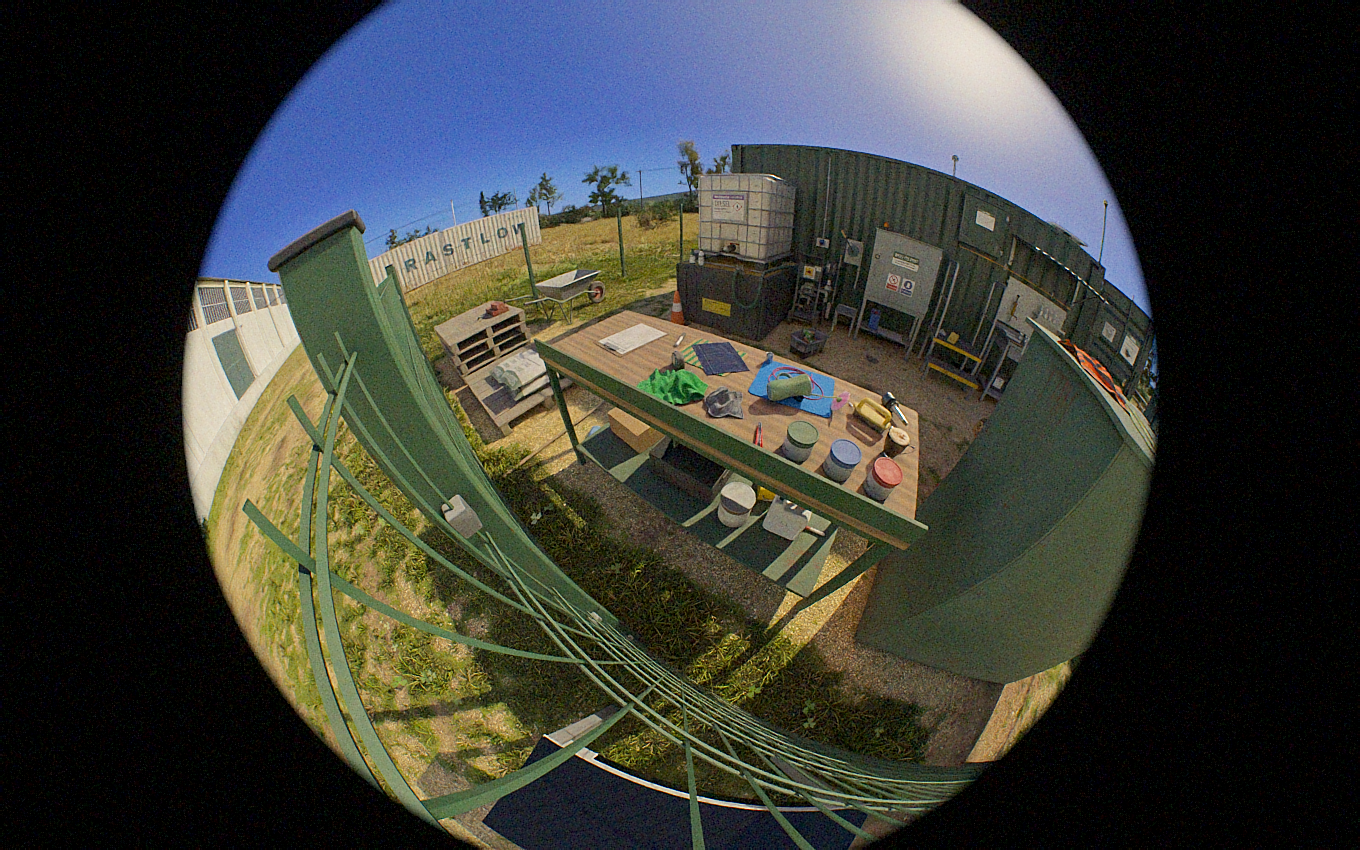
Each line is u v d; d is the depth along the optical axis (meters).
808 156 2.691
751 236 2.829
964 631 0.420
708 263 3.338
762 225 2.681
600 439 1.807
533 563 0.307
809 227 3.316
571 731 0.363
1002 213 1.256
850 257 3.125
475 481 0.221
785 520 1.145
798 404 0.971
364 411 0.117
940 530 0.737
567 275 4.114
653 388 1.042
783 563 1.120
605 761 0.274
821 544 1.167
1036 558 0.214
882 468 0.626
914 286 2.425
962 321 2.427
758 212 2.614
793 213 3.103
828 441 0.826
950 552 0.593
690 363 1.207
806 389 0.939
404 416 0.144
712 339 1.393
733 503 1.232
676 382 1.062
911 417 0.884
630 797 0.169
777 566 1.112
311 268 0.059
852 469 0.673
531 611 0.158
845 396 0.908
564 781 0.184
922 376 2.607
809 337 2.894
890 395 0.910
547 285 3.851
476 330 2.687
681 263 3.369
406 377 0.141
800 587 1.014
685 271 3.359
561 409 1.565
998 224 1.374
